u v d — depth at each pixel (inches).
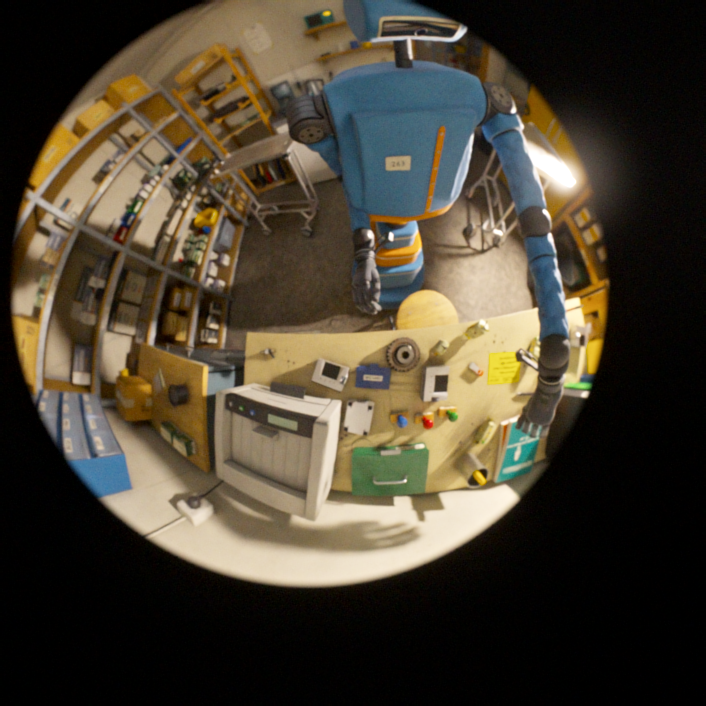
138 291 41.52
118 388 19.99
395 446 14.59
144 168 41.28
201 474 14.34
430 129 9.23
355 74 7.59
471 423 12.13
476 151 51.82
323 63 36.30
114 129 22.86
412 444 13.95
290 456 13.35
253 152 41.04
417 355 17.54
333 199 70.30
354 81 7.90
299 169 68.67
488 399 12.29
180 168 58.61
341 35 24.33
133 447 13.05
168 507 6.25
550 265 5.90
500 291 35.46
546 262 6.24
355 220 20.76
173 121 40.45
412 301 29.84
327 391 20.58
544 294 6.18
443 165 12.29
